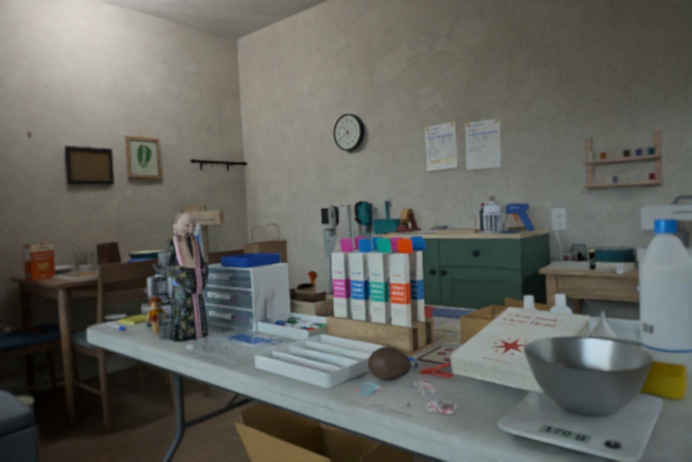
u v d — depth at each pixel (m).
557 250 2.651
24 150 3.071
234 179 4.275
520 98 2.733
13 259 3.018
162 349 1.185
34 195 3.109
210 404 2.761
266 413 1.678
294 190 3.958
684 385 0.754
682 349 0.847
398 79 3.249
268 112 4.107
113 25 3.501
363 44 3.420
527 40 2.689
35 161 3.116
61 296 2.554
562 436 0.614
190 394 2.933
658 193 2.334
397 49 3.240
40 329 2.823
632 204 2.407
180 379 1.552
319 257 3.819
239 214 4.310
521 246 2.362
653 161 2.339
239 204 4.312
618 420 0.651
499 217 2.552
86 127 3.352
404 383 0.877
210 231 4.084
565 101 2.580
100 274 2.406
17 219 3.037
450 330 1.223
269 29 4.039
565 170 2.600
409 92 3.200
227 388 1.010
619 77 2.411
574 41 2.535
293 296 1.618
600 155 2.444
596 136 2.494
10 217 3.009
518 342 0.861
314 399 0.841
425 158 3.151
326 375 0.867
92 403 2.865
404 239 1.076
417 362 0.991
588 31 2.489
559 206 2.631
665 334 0.855
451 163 3.028
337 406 0.807
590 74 2.495
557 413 0.681
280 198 4.073
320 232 3.797
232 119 4.268
